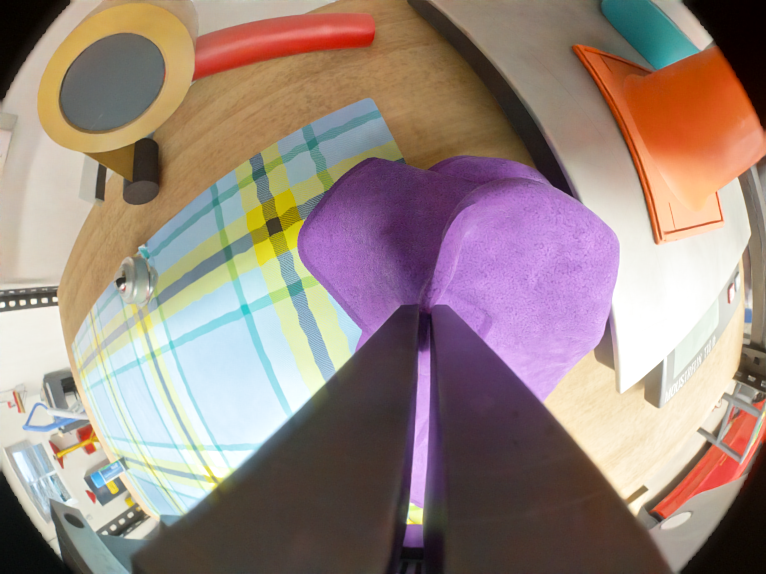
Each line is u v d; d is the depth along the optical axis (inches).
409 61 5.17
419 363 3.97
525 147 4.54
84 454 49.23
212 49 3.26
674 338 2.86
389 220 4.50
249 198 5.97
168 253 6.58
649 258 3.01
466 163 4.83
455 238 3.24
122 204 7.24
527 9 2.95
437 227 4.23
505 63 3.29
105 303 7.70
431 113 5.19
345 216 5.29
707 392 3.38
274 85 5.81
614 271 2.81
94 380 8.77
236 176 6.03
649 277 3.03
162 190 6.65
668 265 2.88
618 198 3.10
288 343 5.92
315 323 5.78
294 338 5.88
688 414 3.71
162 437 7.35
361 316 5.17
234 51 3.60
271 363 6.03
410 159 5.33
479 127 5.03
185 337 6.57
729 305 2.38
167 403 7.00
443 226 4.18
